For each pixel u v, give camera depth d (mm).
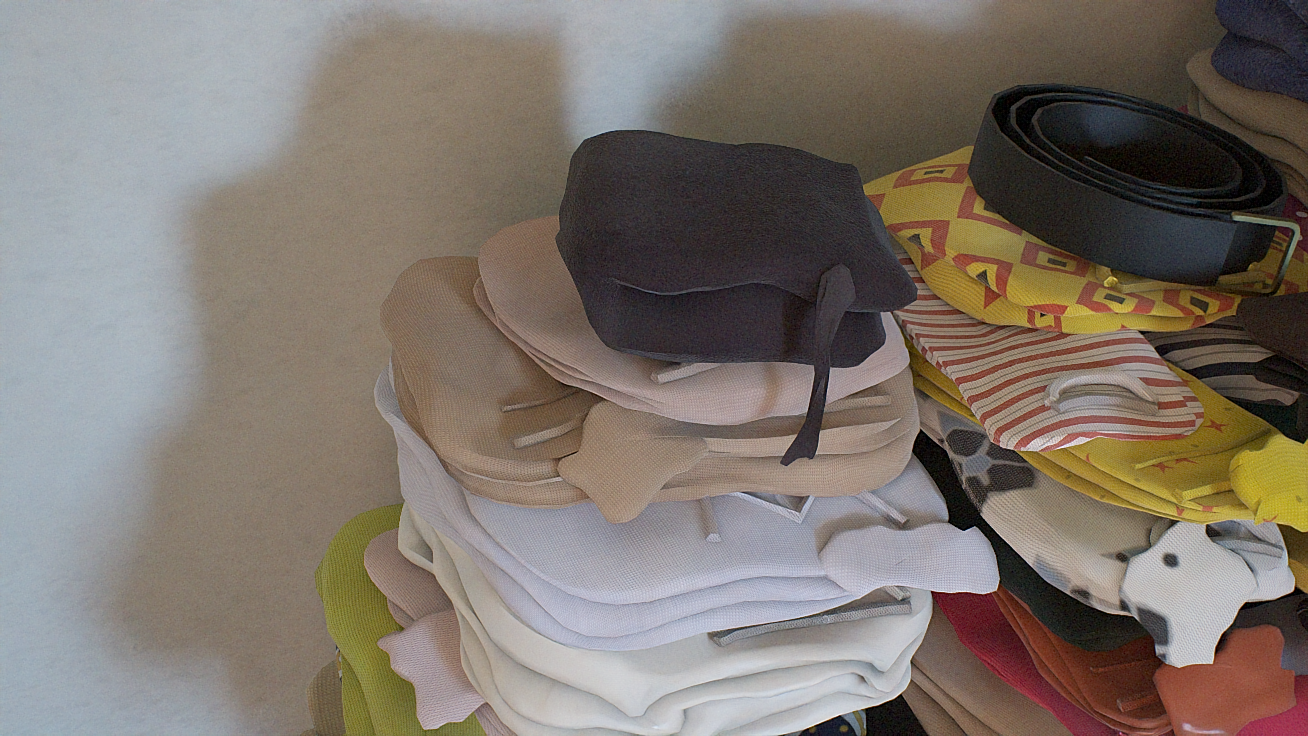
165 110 1193
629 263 956
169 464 1286
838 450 999
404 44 1228
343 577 1094
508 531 954
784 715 999
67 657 1316
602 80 1283
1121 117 1155
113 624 1318
